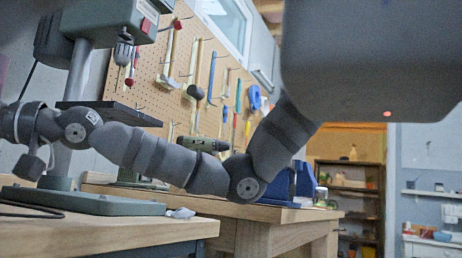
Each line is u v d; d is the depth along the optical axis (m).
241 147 2.286
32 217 0.424
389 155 3.378
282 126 0.499
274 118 0.509
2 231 0.340
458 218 3.040
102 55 1.151
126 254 0.553
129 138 0.470
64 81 1.013
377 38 0.230
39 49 0.831
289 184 0.924
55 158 0.767
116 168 1.223
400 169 3.317
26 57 0.903
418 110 0.318
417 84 0.256
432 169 3.210
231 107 1.976
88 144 0.464
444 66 0.225
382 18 0.226
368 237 5.543
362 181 5.993
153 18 0.812
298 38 0.250
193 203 0.903
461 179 3.101
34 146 0.411
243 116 2.310
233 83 2.140
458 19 0.211
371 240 5.330
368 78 0.256
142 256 0.591
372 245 5.695
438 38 0.217
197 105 1.668
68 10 0.821
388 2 0.223
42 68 0.946
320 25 0.241
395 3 0.222
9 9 0.134
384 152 5.962
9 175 0.848
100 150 0.461
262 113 2.481
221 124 1.984
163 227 0.598
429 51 0.221
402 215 3.218
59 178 0.752
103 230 0.466
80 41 0.828
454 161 3.145
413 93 0.276
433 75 0.237
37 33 0.850
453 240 2.789
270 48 2.941
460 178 3.106
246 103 2.359
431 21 0.216
